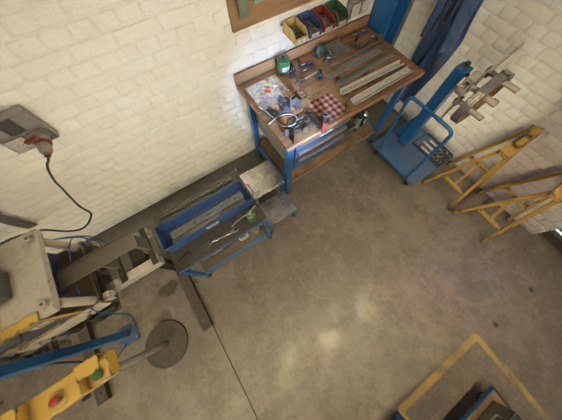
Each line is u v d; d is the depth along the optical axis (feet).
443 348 5.905
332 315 6.187
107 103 4.200
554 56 4.786
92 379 3.091
